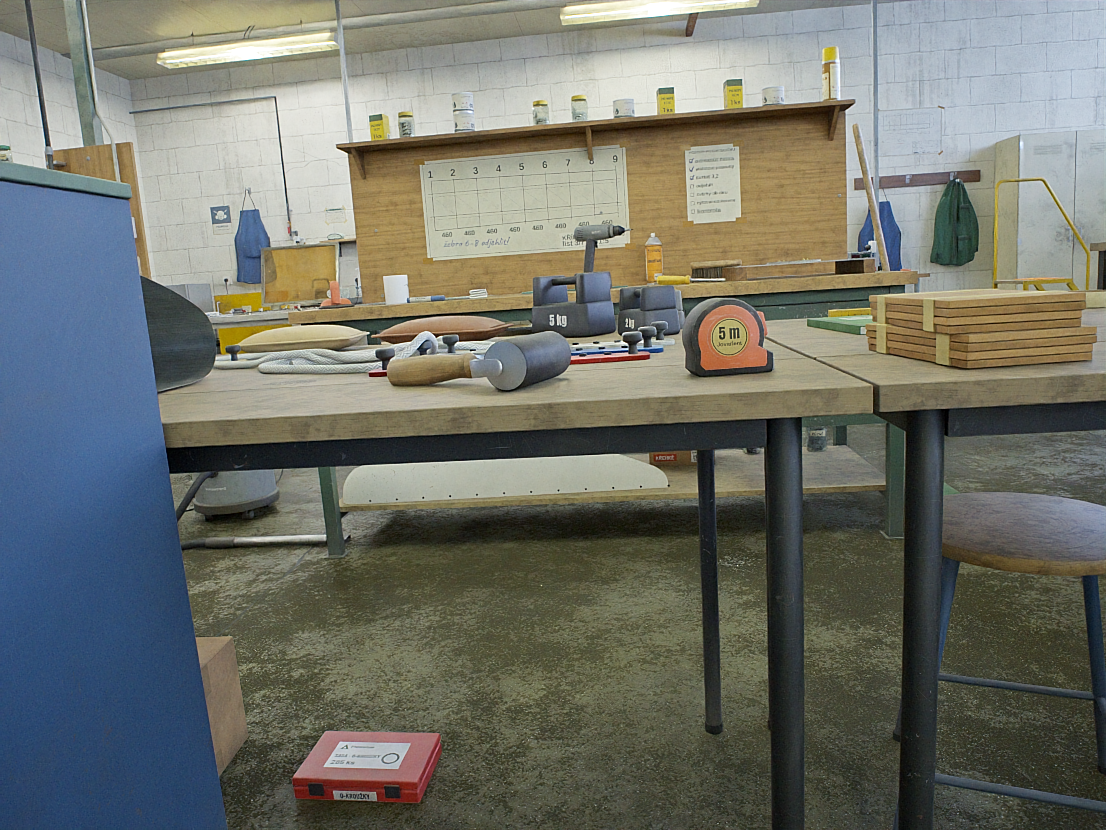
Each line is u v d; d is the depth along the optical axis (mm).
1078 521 1120
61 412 530
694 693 1665
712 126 3021
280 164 7603
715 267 2850
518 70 7247
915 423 668
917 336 742
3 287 483
